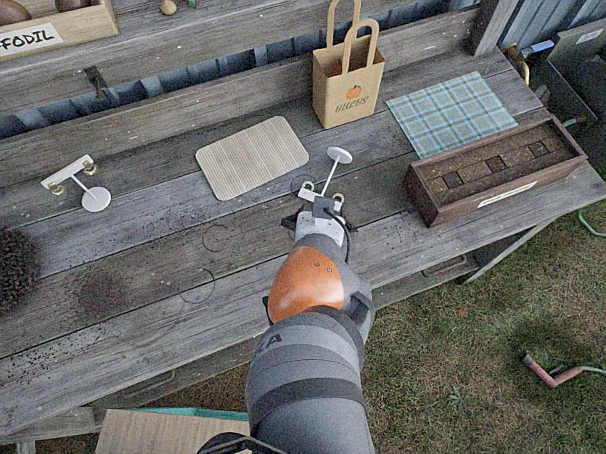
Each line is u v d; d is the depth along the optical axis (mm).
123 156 1128
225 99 1108
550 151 1045
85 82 906
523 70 1460
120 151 1131
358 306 632
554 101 1668
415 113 1192
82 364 905
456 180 1010
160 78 1095
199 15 668
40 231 1034
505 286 1905
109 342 924
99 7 604
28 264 967
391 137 1160
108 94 1072
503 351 1786
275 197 1080
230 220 1050
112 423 935
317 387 413
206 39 925
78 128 1009
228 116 1171
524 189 1050
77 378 893
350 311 633
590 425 1666
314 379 420
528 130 1072
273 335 481
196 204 1068
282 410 410
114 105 1110
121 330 935
